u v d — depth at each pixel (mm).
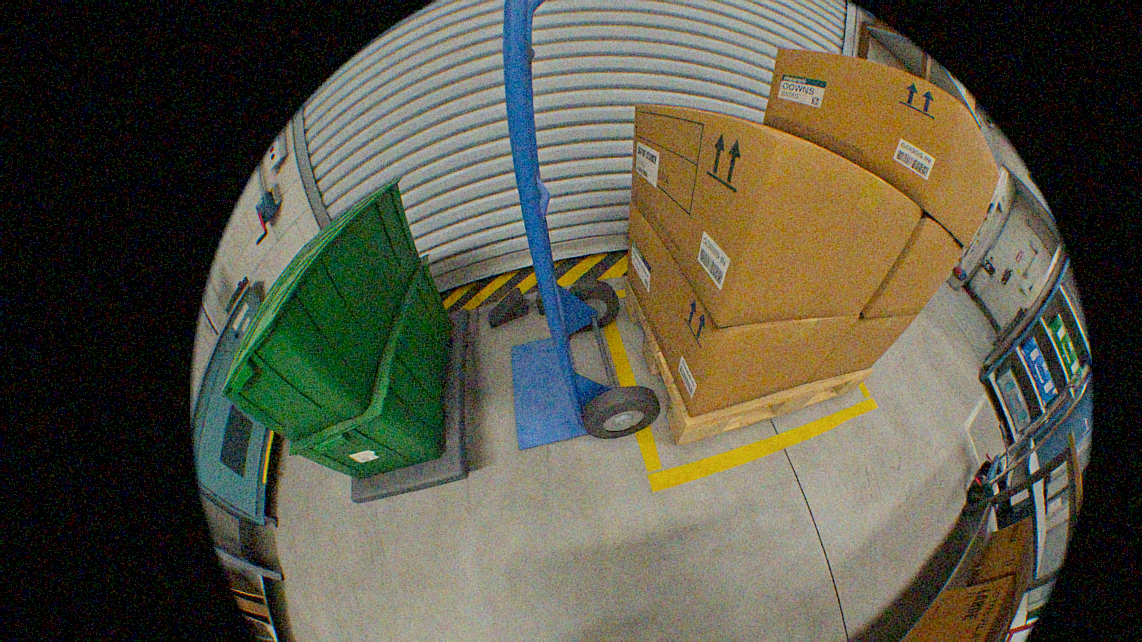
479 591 551
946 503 683
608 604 574
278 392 172
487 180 767
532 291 1100
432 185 664
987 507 469
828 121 294
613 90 578
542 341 949
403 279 471
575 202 993
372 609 426
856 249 313
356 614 388
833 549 643
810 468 774
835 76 177
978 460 783
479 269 1107
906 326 600
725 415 690
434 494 666
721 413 690
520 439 767
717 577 618
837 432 841
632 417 716
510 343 952
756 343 470
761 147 196
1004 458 782
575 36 311
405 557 553
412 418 462
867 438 834
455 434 613
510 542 631
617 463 761
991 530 404
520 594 565
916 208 227
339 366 262
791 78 278
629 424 750
